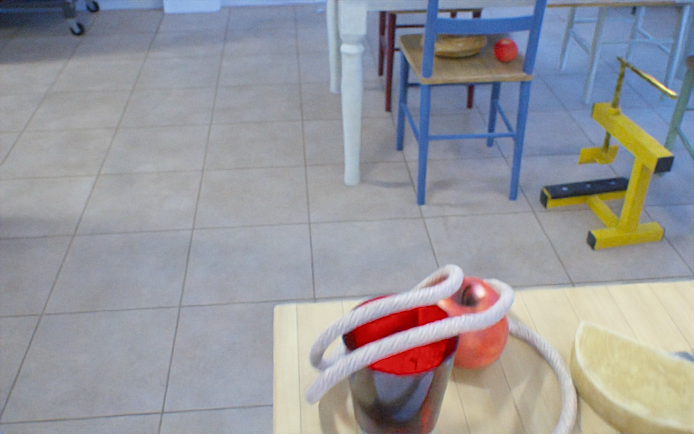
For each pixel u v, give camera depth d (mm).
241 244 2229
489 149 2745
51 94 3163
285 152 2723
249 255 2181
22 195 2465
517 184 2412
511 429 512
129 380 1756
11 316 1949
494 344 532
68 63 3465
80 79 3302
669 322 606
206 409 1681
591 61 2993
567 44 3333
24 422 1647
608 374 520
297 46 3658
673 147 2762
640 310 618
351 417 521
